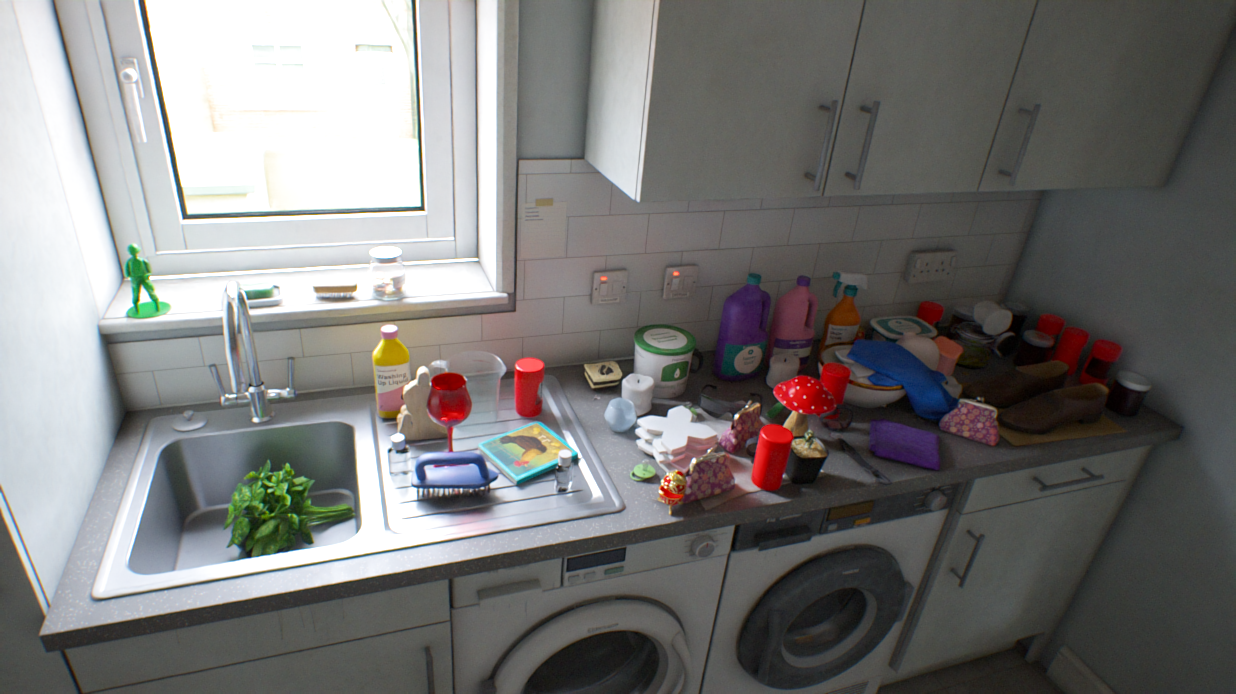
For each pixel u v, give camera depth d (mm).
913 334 1848
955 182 1564
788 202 1838
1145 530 1911
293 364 1528
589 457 1519
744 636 1708
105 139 1486
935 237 2050
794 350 1872
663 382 1722
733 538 1568
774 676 1779
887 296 2099
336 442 1599
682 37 1228
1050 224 2089
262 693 1298
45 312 1195
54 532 1145
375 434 1544
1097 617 2064
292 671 1295
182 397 1582
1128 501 1948
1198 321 1742
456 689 1502
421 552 1254
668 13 1202
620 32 1352
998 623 2054
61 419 1217
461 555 1254
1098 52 1520
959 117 1487
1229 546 1722
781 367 1783
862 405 1761
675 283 1829
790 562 1656
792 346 1864
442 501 1378
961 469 1577
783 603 1650
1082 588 2101
